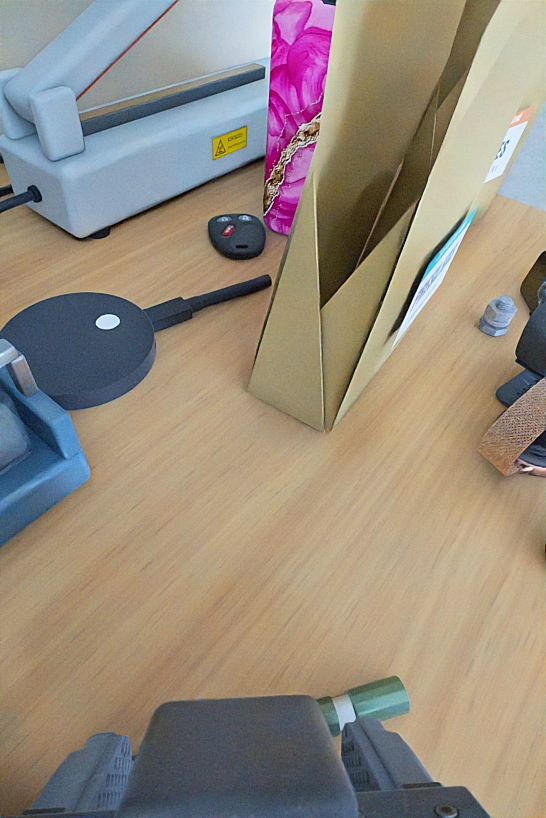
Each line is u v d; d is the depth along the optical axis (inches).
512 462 9.32
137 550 8.90
